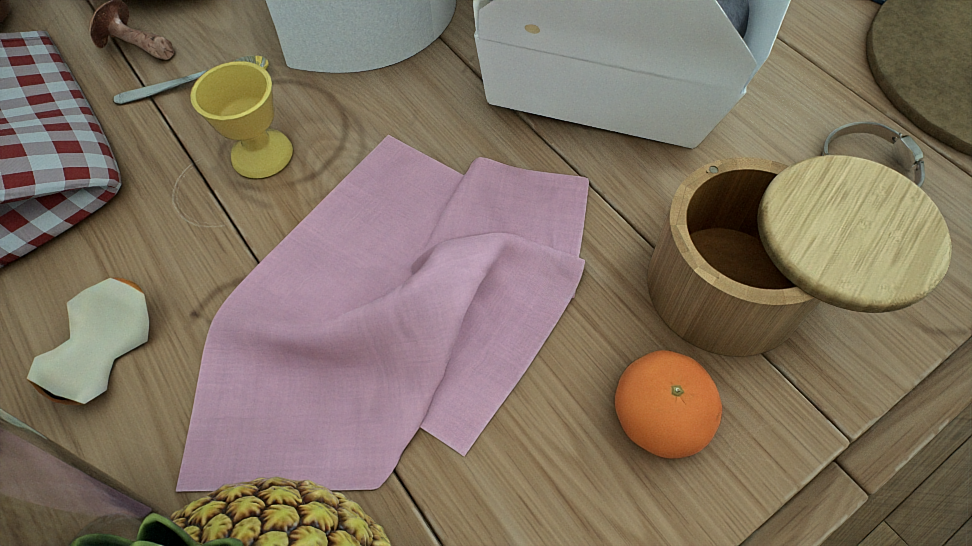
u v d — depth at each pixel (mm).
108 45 509
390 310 341
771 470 341
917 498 1050
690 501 335
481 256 364
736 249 400
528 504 335
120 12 497
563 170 440
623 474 342
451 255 356
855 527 1030
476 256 362
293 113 471
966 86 457
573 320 386
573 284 392
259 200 433
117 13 491
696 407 321
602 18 355
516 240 387
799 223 330
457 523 332
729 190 375
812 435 350
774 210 334
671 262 347
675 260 342
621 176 437
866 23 504
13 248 404
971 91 455
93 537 185
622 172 439
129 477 346
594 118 442
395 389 357
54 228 414
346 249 412
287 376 370
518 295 392
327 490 257
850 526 1031
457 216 413
